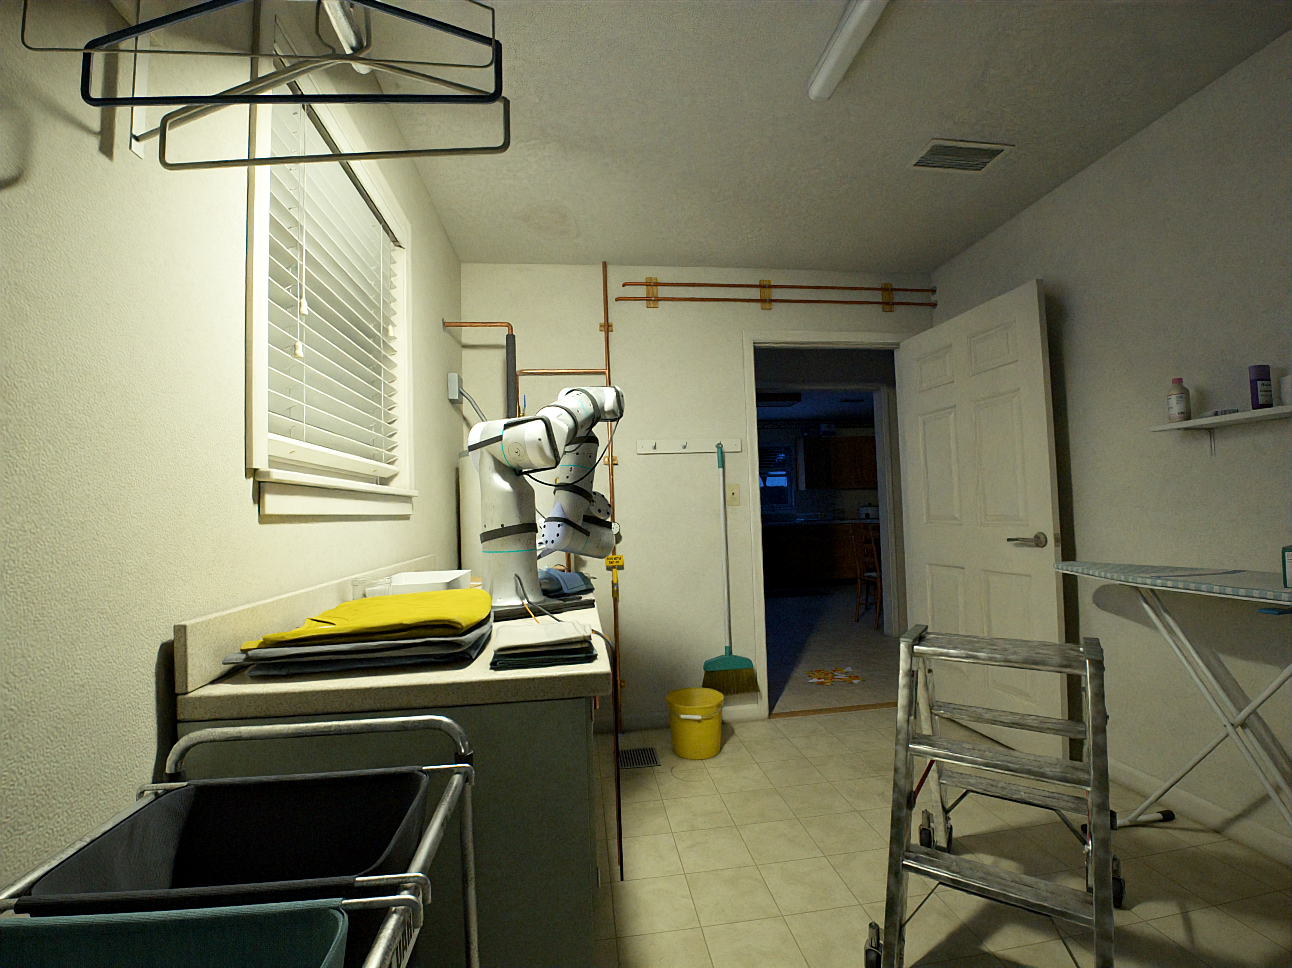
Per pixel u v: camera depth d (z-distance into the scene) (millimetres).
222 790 645
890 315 3120
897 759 1333
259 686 751
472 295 2838
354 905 431
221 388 863
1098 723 1139
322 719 745
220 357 861
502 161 2025
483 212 2367
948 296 3009
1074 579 2279
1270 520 1585
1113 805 1927
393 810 666
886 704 3057
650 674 2876
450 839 759
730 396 2986
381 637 819
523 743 776
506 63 1573
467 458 2350
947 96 1751
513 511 1238
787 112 1817
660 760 2489
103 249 635
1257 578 1444
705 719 2475
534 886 770
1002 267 2612
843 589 7383
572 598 1365
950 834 1730
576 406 1399
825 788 2176
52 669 556
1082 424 2221
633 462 2907
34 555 542
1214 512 1740
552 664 826
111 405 646
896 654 4088
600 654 879
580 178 2152
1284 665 1554
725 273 3009
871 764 2361
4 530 511
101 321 632
